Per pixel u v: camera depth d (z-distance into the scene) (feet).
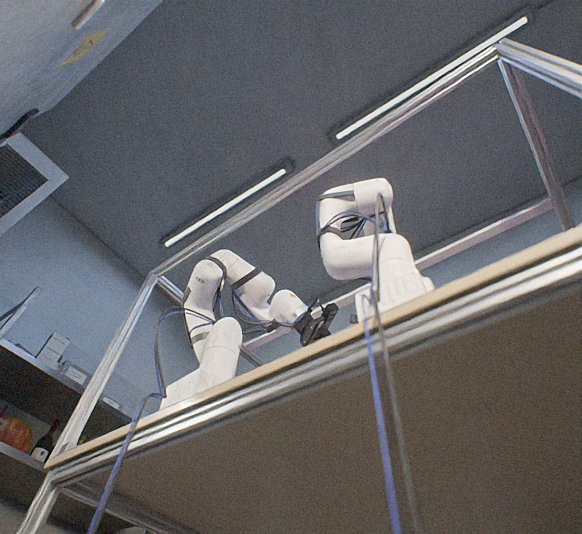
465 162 8.532
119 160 8.914
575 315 1.626
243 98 7.941
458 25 6.984
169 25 7.211
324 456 2.475
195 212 9.666
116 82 7.874
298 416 2.205
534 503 2.739
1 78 2.772
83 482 2.844
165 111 8.181
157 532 3.188
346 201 2.927
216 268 3.440
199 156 8.757
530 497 2.684
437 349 1.800
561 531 3.017
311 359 1.890
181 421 2.226
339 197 2.935
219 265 3.486
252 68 7.588
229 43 7.343
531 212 3.871
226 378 2.675
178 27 7.223
